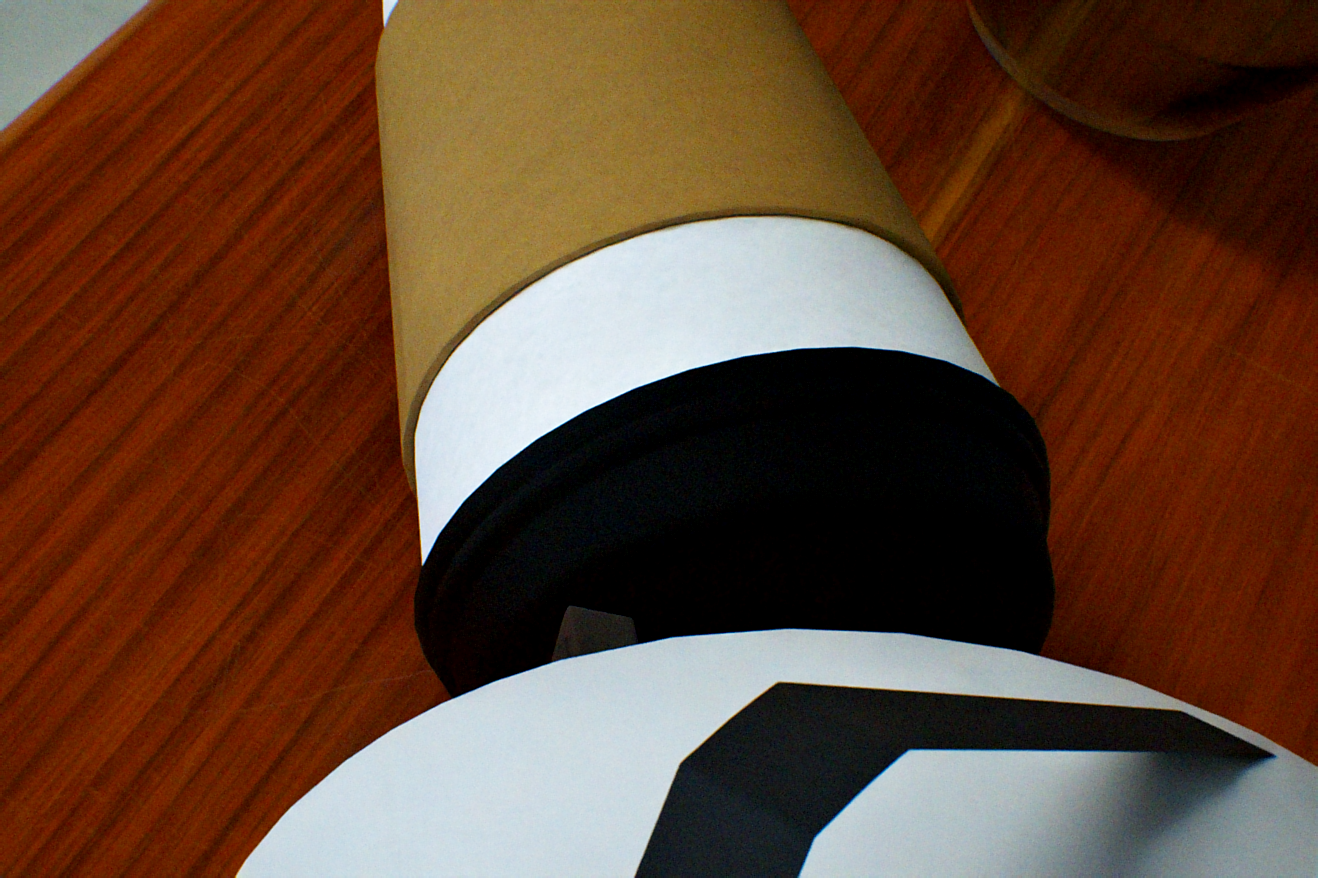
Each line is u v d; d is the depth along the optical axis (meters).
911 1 0.337
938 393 0.209
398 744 0.106
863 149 0.239
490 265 0.222
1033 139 0.327
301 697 0.246
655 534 0.200
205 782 0.237
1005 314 0.306
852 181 0.228
